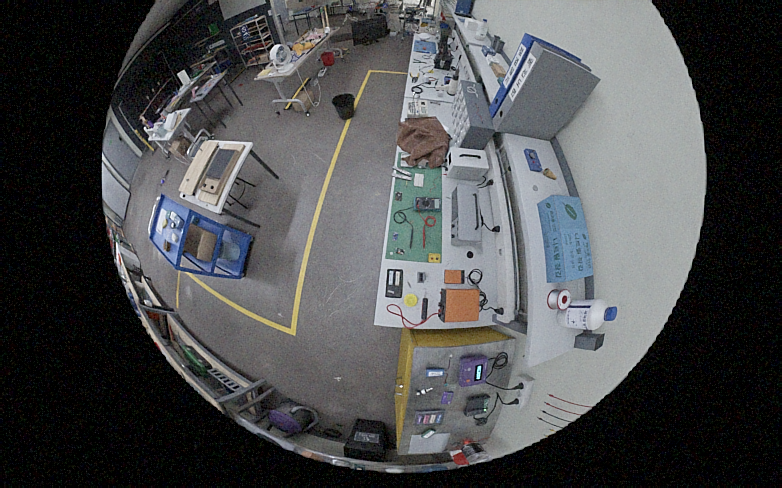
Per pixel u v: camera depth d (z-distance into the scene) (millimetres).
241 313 1071
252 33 2711
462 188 903
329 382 880
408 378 513
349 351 1078
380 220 1698
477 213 808
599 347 152
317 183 1853
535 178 496
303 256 1465
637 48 153
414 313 719
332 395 799
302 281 1350
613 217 305
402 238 902
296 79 2887
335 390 839
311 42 2248
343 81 2841
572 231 341
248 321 1048
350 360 1033
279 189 1783
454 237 840
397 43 3804
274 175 1764
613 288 233
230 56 3054
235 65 3365
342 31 4280
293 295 1273
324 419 584
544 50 314
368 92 2692
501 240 776
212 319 919
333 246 1541
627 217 256
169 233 636
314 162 1986
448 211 992
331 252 1511
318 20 5153
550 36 539
